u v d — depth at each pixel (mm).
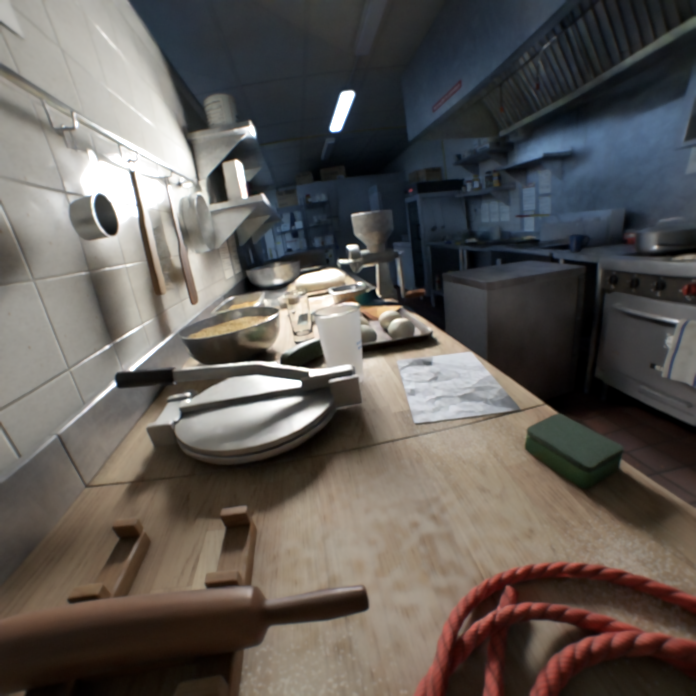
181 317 1037
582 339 2186
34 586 295
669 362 1276
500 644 193
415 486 371
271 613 205
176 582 286
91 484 451
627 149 1974
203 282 1331
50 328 456
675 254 1410
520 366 1834
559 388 1969
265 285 2049
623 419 1651
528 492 325
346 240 6893
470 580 250
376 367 712
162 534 348
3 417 355
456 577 256
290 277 2061
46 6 543
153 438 495
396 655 207
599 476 308
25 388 393
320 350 801
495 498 329
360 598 207
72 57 588
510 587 226
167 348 845
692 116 1357
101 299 606
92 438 484
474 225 4327
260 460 436
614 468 315
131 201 772
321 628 234
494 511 313
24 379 394
